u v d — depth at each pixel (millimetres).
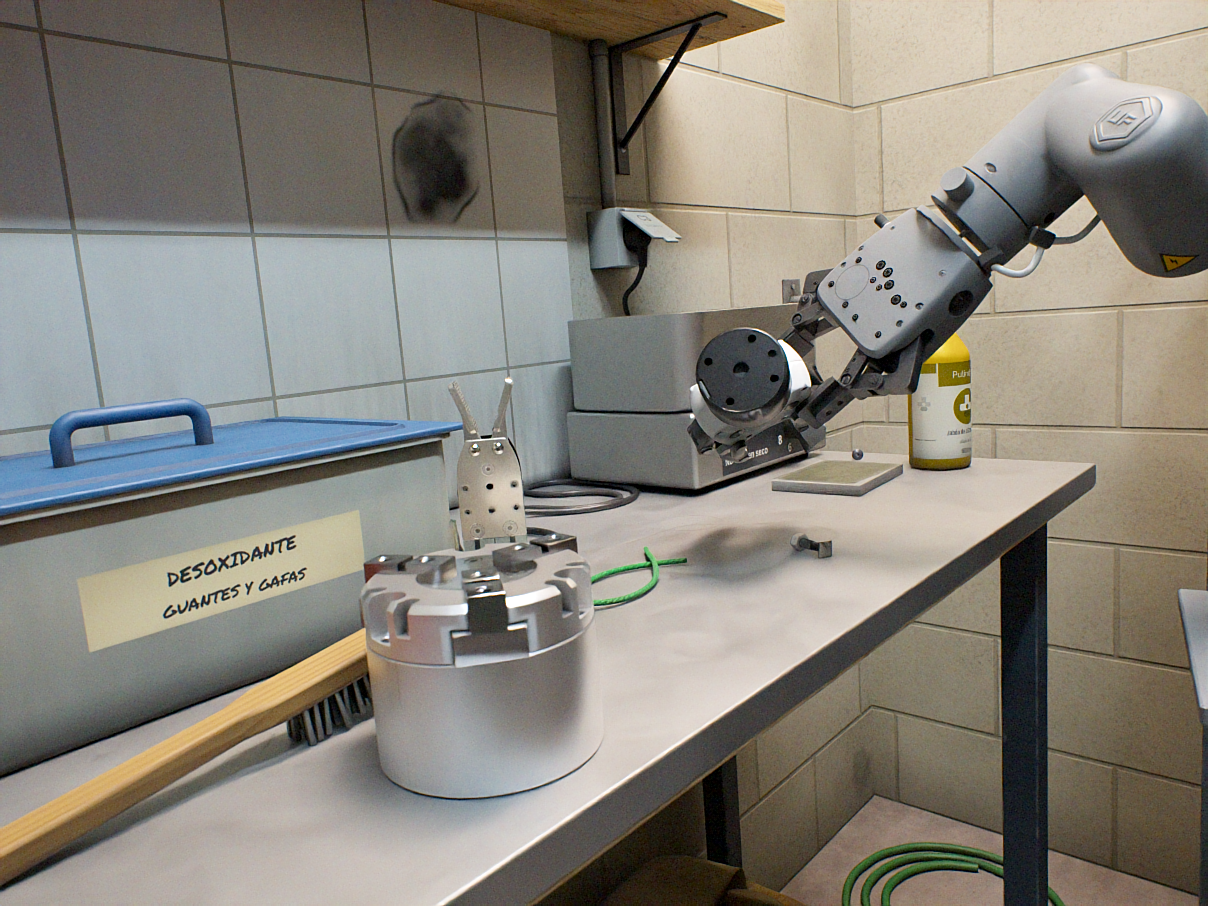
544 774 398
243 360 822
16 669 448
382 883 338
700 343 967
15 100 680
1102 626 1566
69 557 463
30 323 694
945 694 1776
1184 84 1365
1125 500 1510
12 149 680
